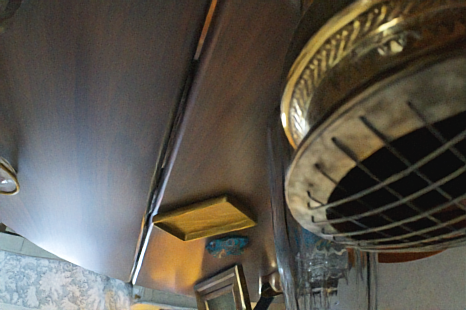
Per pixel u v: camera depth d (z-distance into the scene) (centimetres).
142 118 29.7
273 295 65.5
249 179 36.9
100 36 22.8
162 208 43.6
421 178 17.3
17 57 24.3
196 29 22.3
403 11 9.9
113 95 27.5
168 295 137.9
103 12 21.2
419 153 19.0
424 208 16.2
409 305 52.2
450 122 18.1
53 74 25.7
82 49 23.7
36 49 23.7
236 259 58.3
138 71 25.3
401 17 10.0
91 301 173.8
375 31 10.5
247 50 23.3
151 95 27.4
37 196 43.5
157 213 45.0
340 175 10.5
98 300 173.1
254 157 33.6
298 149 10.8
